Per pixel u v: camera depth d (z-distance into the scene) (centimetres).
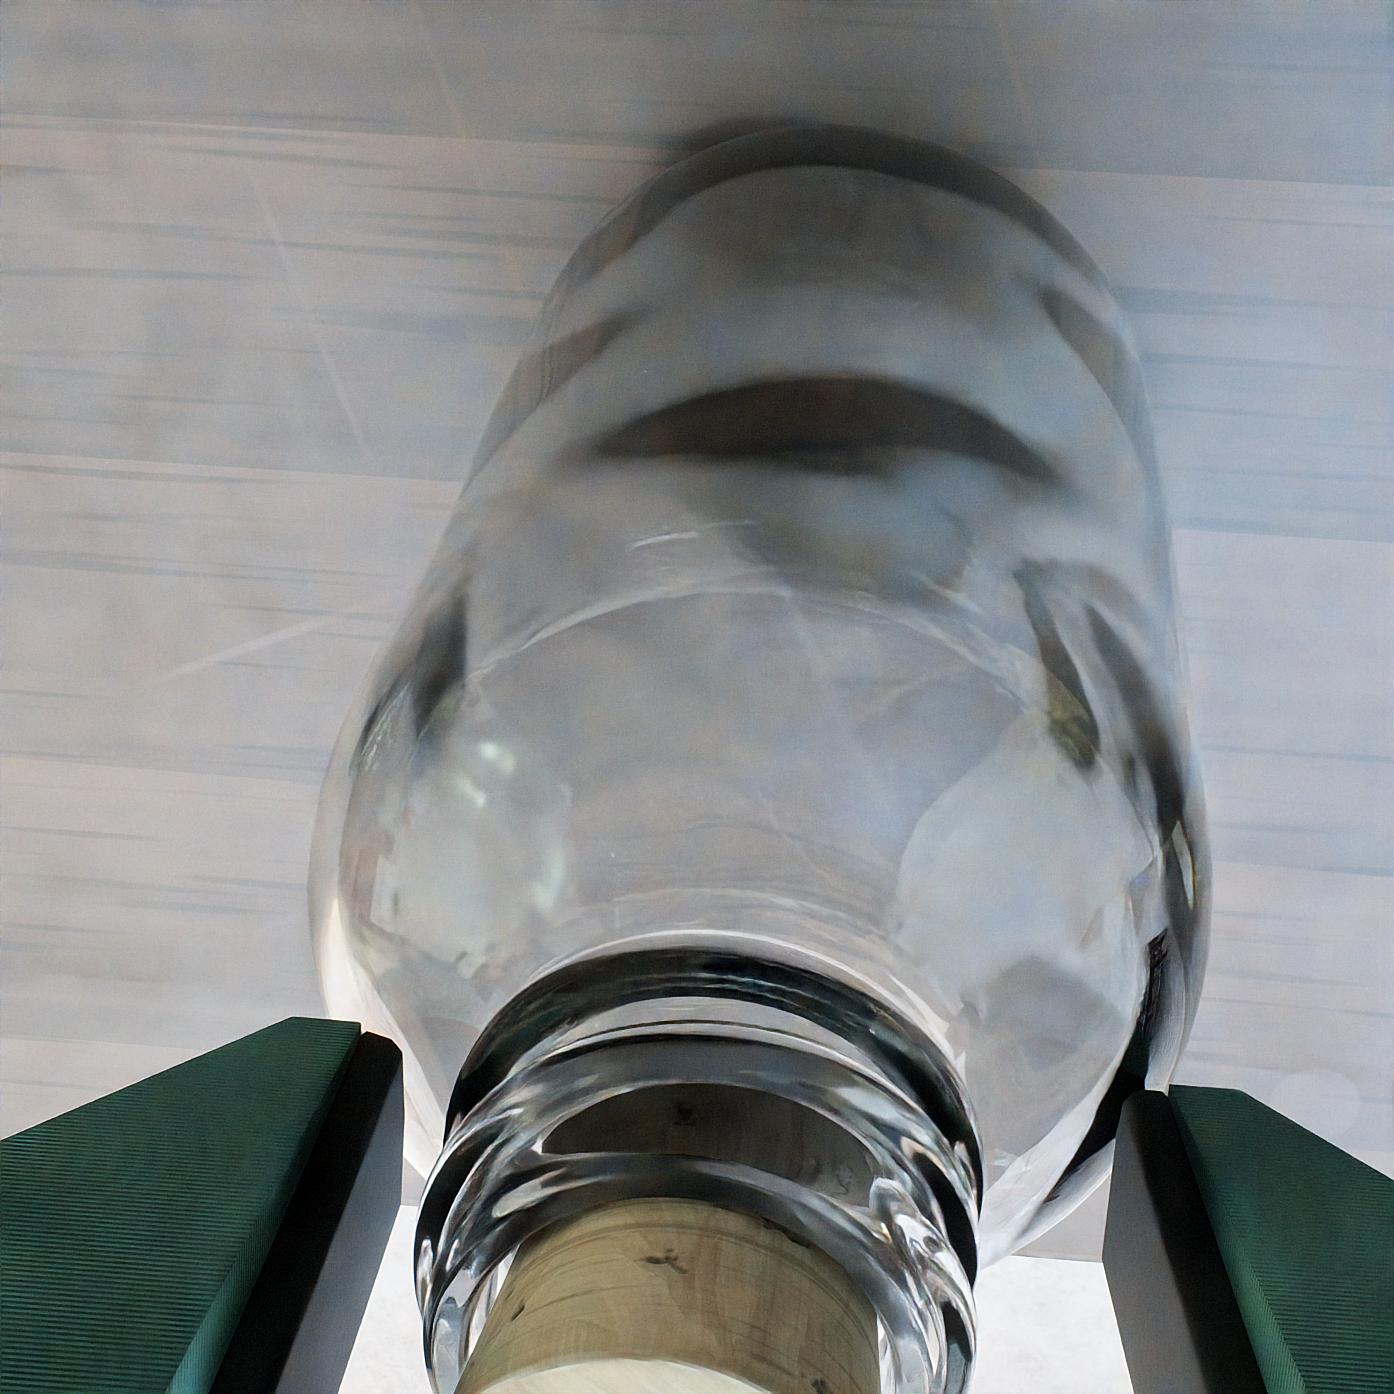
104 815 19.1
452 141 16.6
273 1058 10.4
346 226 16.9
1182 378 16.8
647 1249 8.3
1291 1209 9.6
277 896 19.3
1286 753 18.0
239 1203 8.9
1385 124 16.0
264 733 18.7
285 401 17.5
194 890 19.4
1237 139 16.1
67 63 16.6
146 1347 7.8
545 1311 8.2
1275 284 16.5
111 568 18.2
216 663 18.5
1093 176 16.3
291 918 19.4
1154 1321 9.7
